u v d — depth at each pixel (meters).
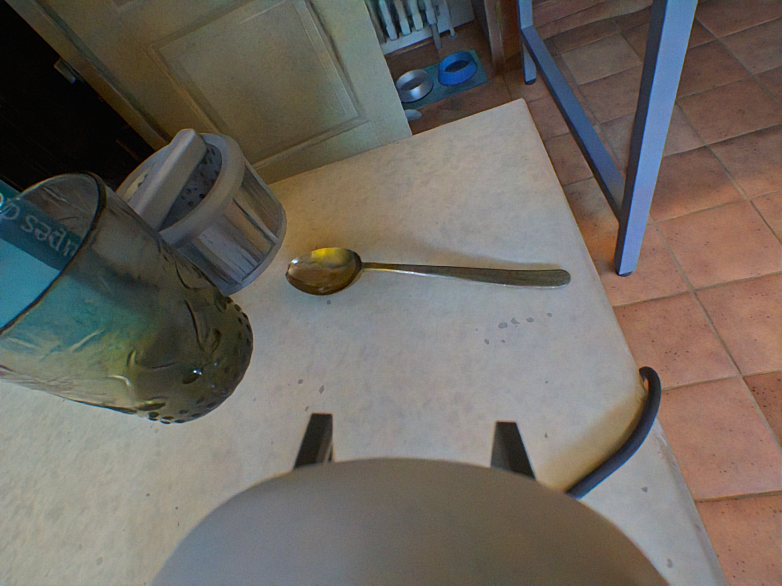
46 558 0.197
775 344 0.922
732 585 0.756
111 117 2.052
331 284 0.222
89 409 0.237
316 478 0.056
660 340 1.004
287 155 1.558
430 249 0.215
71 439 0.230
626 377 0.155
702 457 0.864
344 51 1.296
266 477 0.181
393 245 0.225
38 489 0.220
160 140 1.464
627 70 1.494
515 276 0.187
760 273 1.006
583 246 0.190
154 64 1.238
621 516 0.134
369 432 0.176
